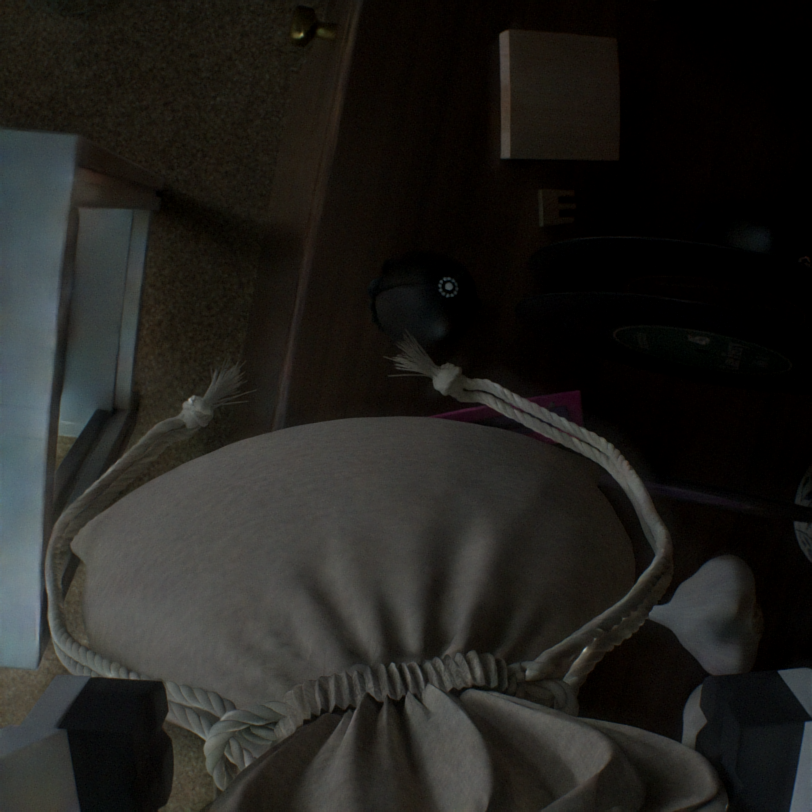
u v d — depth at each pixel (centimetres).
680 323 40.1
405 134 49.1
